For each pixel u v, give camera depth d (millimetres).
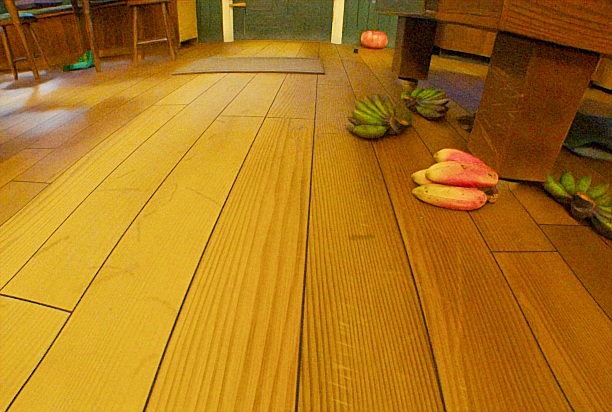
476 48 2173
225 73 1329
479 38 2128
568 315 303
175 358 265
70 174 549
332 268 379
